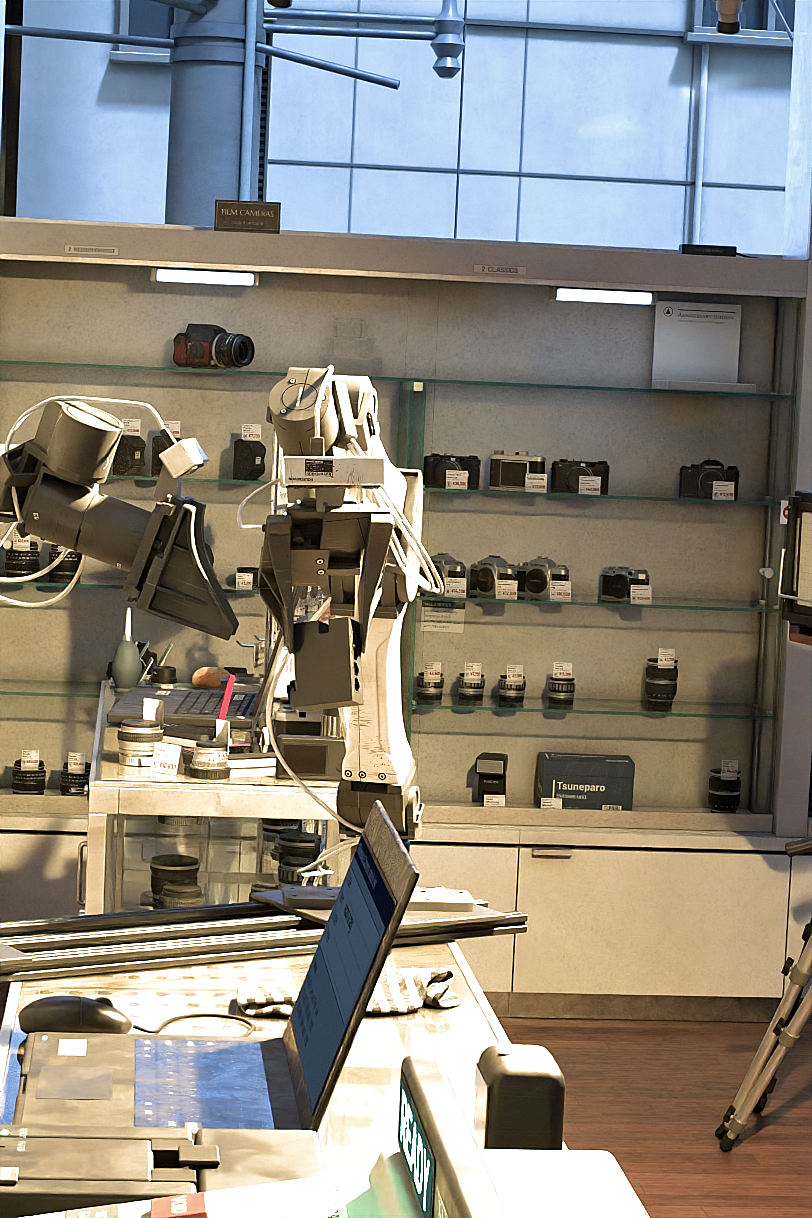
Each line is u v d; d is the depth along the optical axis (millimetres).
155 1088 2122
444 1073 1429
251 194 8122
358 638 2401
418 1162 1351
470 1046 2379
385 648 2721
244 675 4841
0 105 6235
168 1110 2061
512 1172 1436
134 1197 1501
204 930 2728
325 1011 2116
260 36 8085
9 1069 2232
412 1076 1422
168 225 6364
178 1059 2214
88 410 2377
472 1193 1218
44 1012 2308
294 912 2807
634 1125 5488
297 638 2396
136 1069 2177
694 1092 5765
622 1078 5856
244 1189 1462
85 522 2365
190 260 6100
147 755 3909
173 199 8100
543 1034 6219
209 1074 2172
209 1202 1446
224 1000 2510
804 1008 5153
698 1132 5456
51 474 2365
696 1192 5048
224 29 8002
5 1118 2087
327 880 4043
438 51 8184
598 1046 6129
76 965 2573
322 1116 1984
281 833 4478
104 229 6075
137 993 2522
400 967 2683
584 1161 1462
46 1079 2134
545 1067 1762
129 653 4758
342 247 6130
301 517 2382
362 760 2778
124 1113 2048
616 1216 1368
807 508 5013
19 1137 1604
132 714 4354
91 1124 2015
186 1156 1563
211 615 2367
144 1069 2178
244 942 2670
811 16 6291
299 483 2337
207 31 8001
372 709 2751
